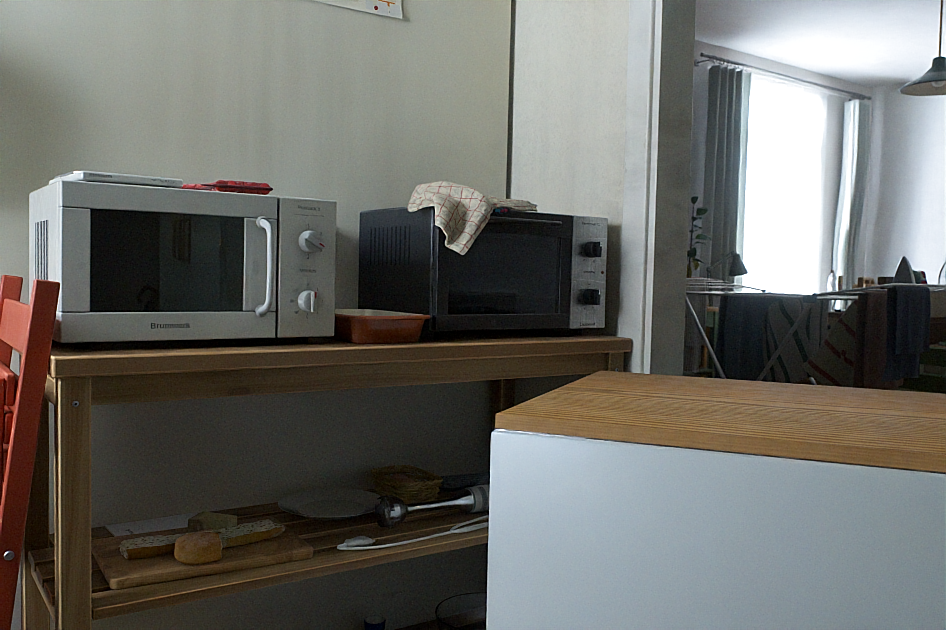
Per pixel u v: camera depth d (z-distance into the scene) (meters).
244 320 1.416
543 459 1.164
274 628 1.912
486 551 2.248
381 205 2.012
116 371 1.243
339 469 1.985
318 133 1.910
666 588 1.106
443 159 2.105
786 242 6.464
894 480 0.997
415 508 1.722
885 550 1.003
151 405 1.731
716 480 1.076
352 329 1.532
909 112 6.870
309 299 1.457
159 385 1.297
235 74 1.794
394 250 1.760
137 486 1.723
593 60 1.976
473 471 2.209
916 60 6.206
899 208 6.946
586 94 1.996
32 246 1.478
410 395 2.086
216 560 1.420
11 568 1.193
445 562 2.173
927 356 2.947
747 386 1.569
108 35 1.645
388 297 1.782
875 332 2.732
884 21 5.302
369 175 1.989
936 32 5.498
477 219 1.622
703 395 1.441
